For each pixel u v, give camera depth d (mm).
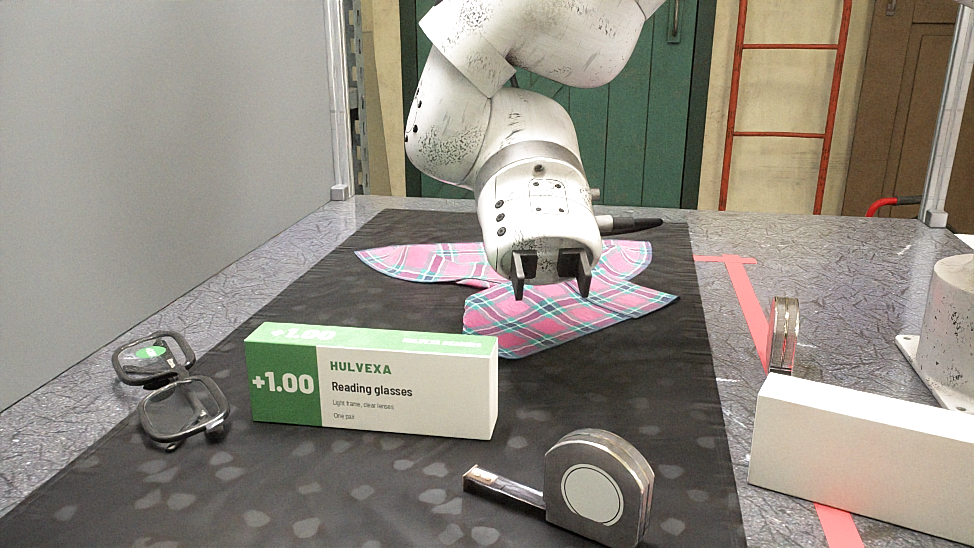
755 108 2837
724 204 2761
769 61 2778
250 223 842
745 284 754
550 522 407
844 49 2536
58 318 568
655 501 428
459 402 479
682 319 669
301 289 737
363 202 1052
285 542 396
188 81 712
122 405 531
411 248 777
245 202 829
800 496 432
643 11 523
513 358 590
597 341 626
